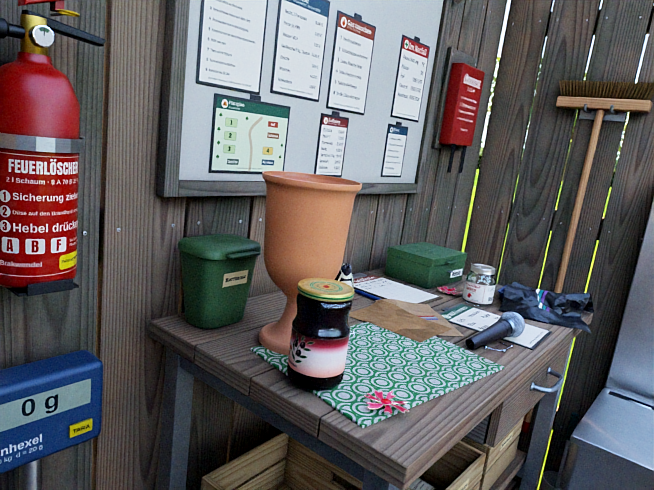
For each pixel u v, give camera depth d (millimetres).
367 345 941
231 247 905
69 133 669
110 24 804
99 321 911
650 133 1646
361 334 991
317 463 1152
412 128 1542
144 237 936
